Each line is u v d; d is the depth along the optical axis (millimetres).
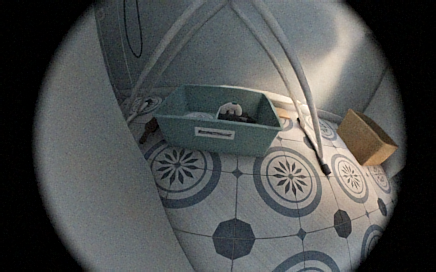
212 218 275
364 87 464
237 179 367
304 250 196
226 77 662
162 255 107
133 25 418
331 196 305
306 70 540
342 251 160
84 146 64
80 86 65
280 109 706
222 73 647
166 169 371
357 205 257
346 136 525
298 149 476
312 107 273
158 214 200
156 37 493
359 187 313
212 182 353
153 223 149
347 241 177
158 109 361
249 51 536
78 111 61
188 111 622
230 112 529
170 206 287
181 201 302
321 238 210
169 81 701
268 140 361
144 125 529
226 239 236
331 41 371
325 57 449
